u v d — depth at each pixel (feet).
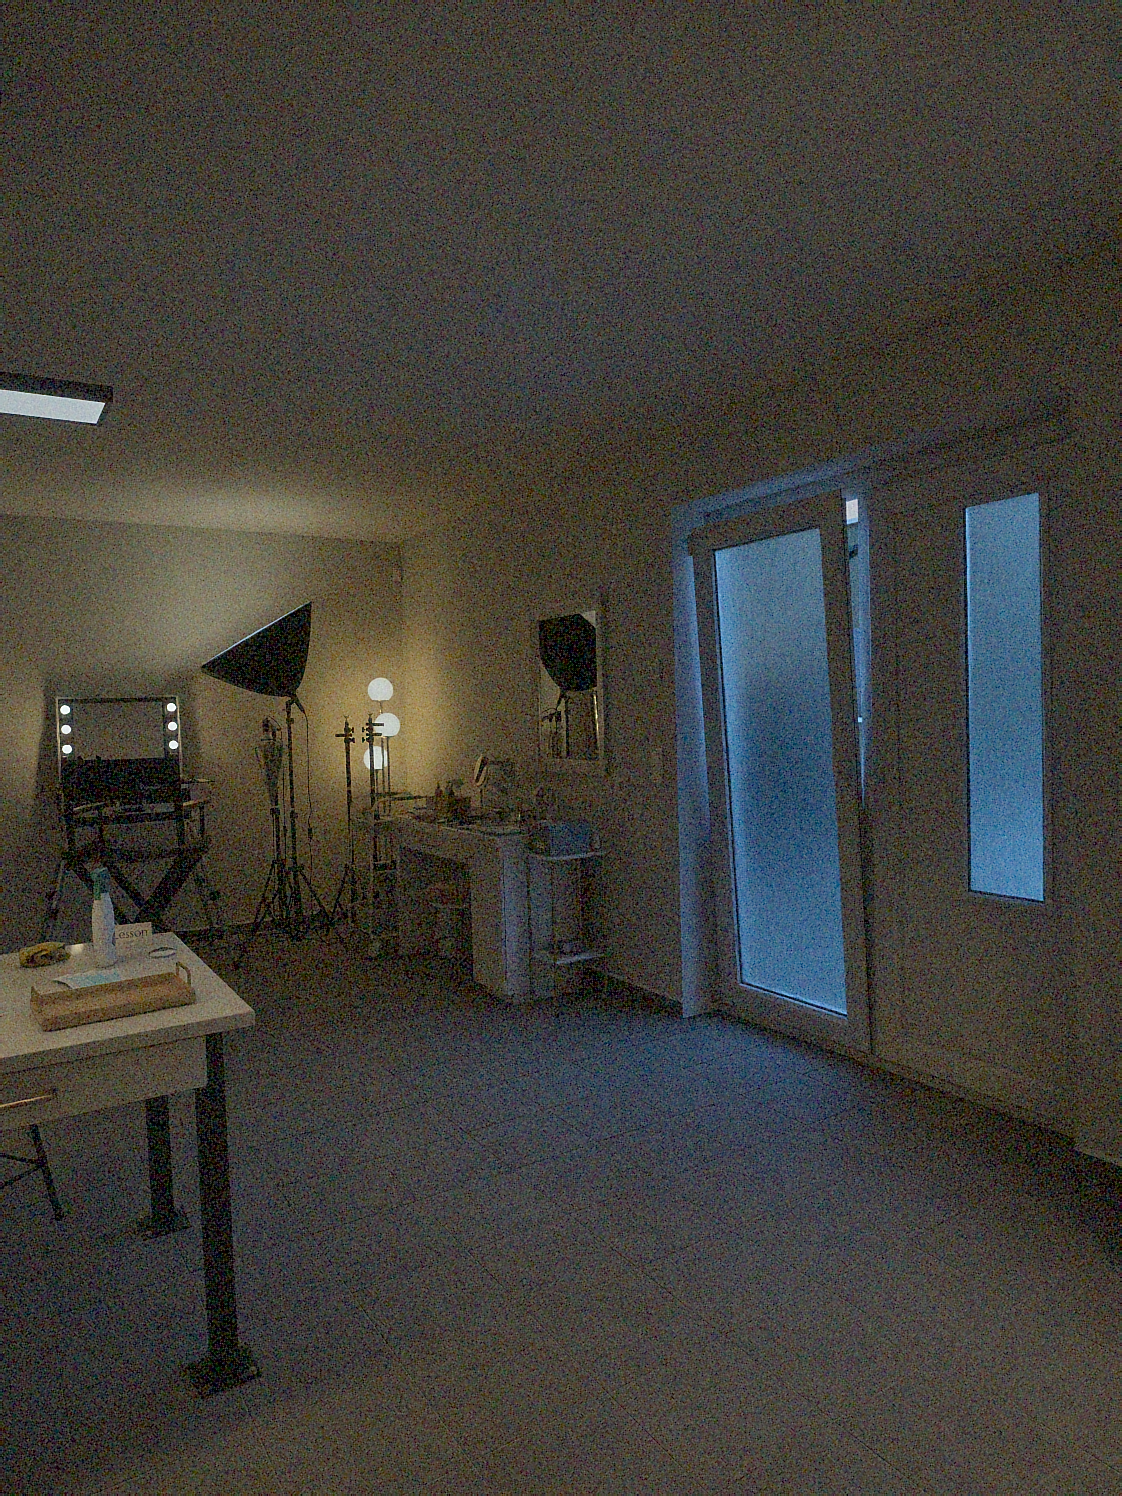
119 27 5.086
